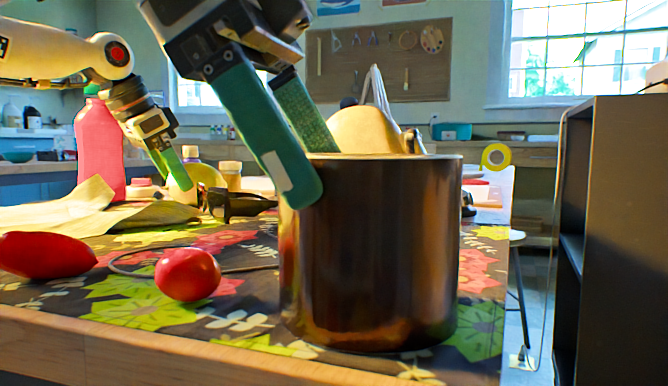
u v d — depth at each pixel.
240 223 0.620
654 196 0.969
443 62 3.929
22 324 0.290
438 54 3.937
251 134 0.227
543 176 3.773
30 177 2.101
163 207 0.598
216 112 4.728
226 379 0.239
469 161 3.384
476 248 0.483
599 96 0.985
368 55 4.175
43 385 0.334
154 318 0.288
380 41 4.099
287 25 0.261
